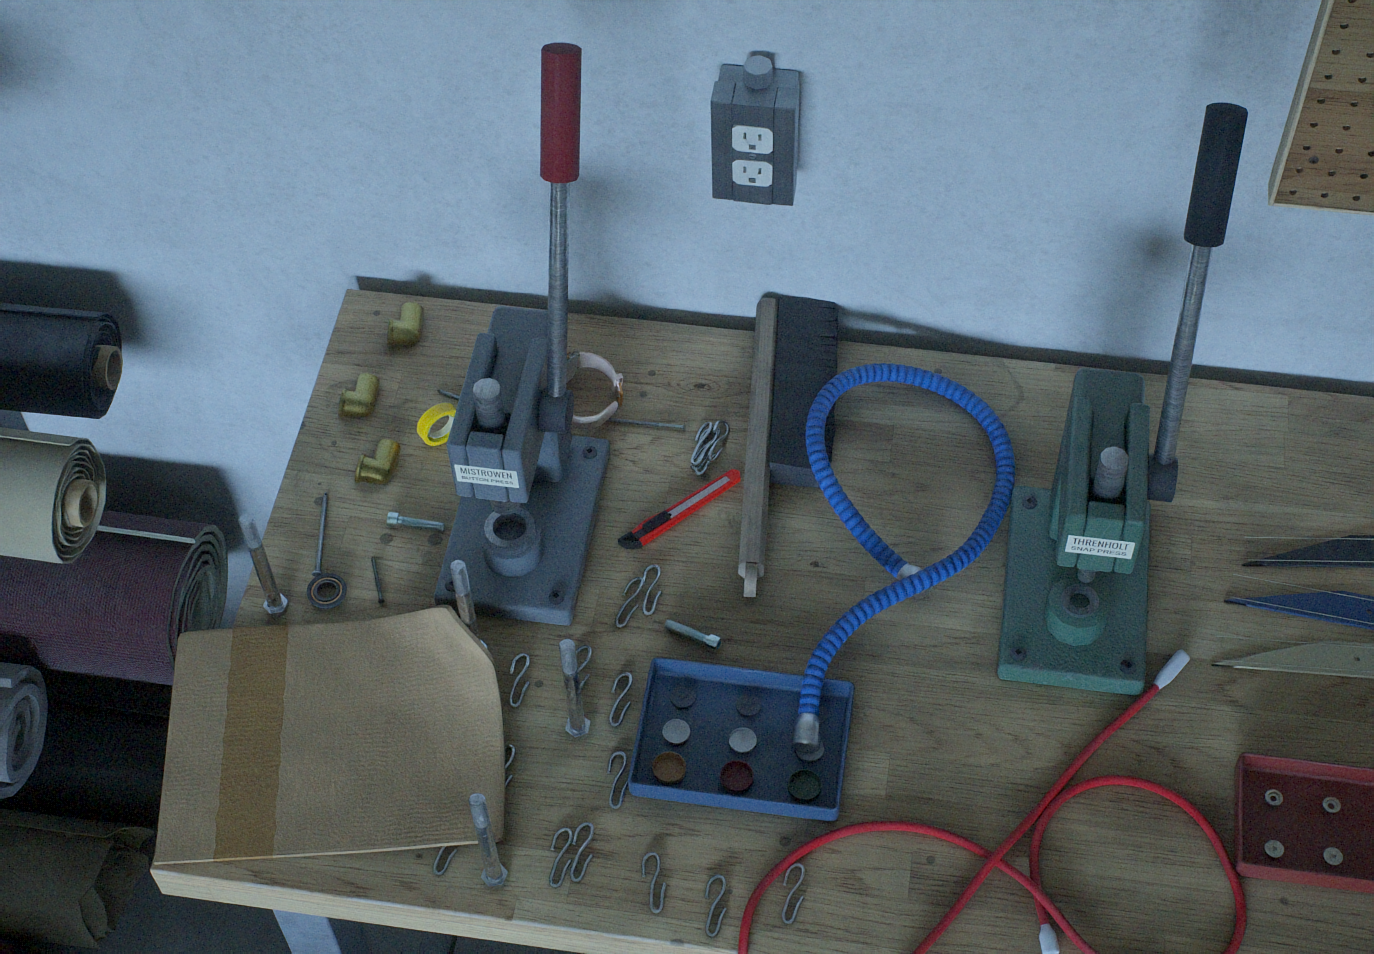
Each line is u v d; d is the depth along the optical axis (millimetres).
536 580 1747
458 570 1620
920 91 1685
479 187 1863
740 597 1758
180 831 1636
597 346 1927
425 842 1620
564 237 1567
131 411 2244
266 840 1629
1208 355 1891
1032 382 1889
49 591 2185
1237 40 1590
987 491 1818
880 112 1711
